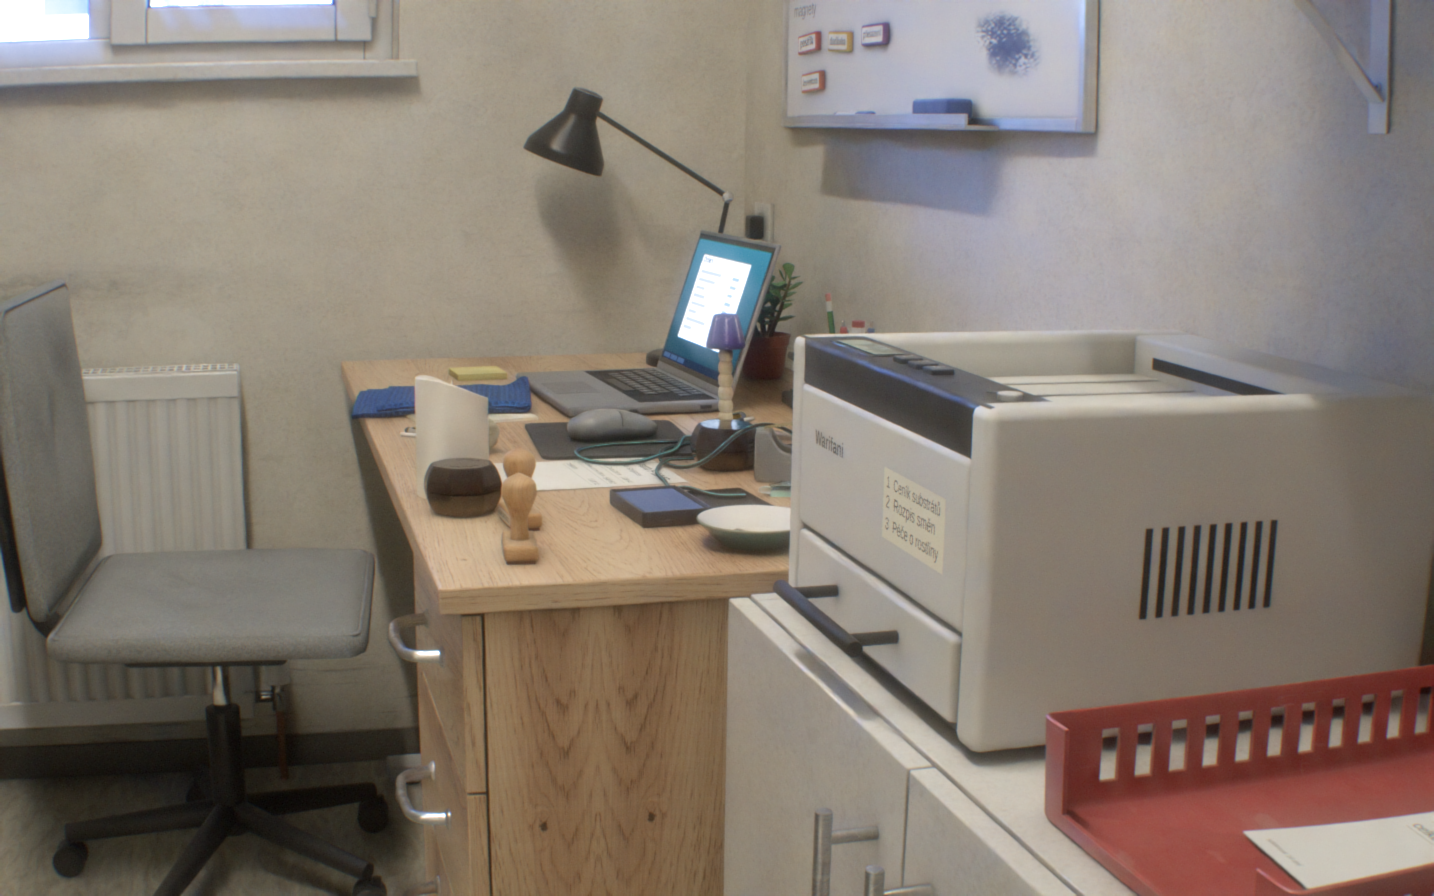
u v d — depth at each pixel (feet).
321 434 9.067
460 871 4.981
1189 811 3.091
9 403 6.660
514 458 5.174
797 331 8.658
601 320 9.375
